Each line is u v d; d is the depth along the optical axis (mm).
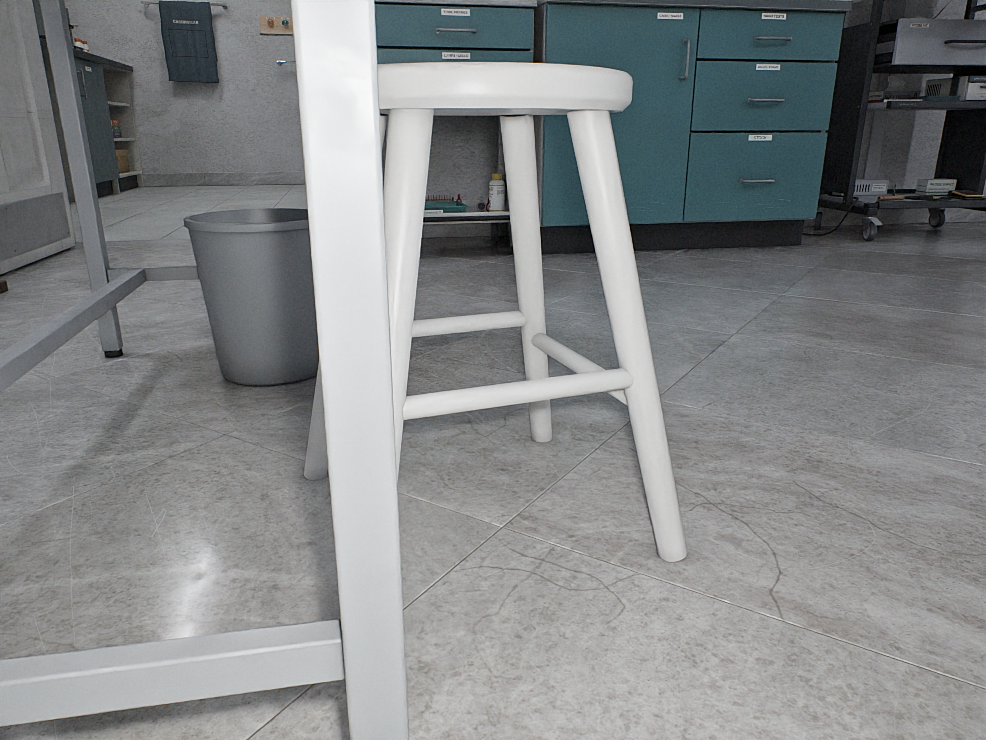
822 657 576
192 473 888
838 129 2883
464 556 713
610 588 663
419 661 572
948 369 1268
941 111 3119
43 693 330
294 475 882
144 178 5526
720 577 679
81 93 4271
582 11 2184
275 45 5428
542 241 2450
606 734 503
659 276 2084
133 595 654
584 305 1739
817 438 985
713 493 836
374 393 309
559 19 2179
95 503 816
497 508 804
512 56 2203
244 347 1161
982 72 2837
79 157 1230
